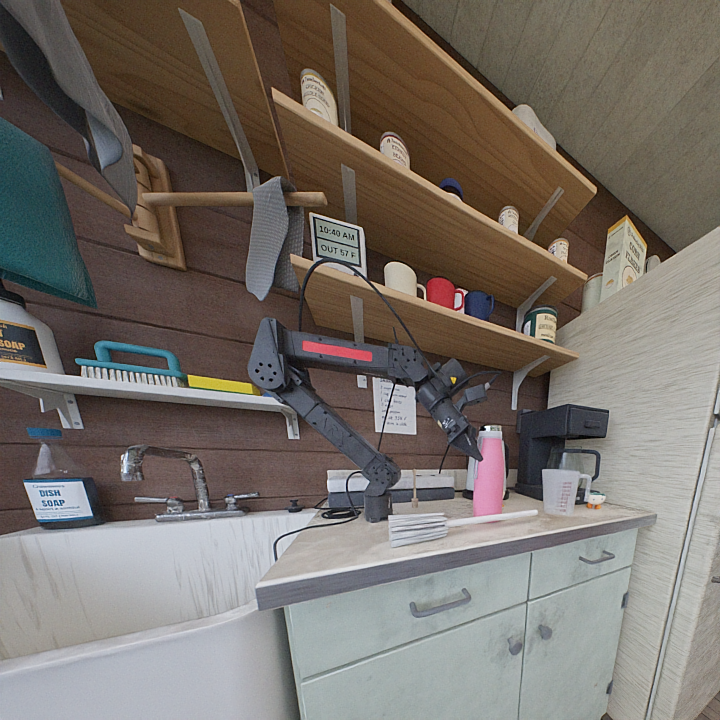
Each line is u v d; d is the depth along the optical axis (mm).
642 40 680
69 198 464
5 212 341
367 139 638
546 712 635
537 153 657
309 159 489
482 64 730
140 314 529
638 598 733
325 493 765
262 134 508
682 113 821
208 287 568
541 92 783
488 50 705
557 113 830
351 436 457
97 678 220
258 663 291
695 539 595
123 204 456
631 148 917
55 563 482
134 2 361
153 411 564
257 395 600
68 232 392
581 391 880
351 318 638
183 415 588
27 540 463
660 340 639
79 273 405
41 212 368
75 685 215
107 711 229
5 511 497
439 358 855
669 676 666
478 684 489
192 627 240
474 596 439
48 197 373
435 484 722
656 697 703
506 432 1052
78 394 511
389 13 455
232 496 623
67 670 210
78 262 404
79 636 511
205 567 590
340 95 559
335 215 604
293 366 435
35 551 469
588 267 1094
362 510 579
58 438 483
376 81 538
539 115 836
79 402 513
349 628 340
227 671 268
